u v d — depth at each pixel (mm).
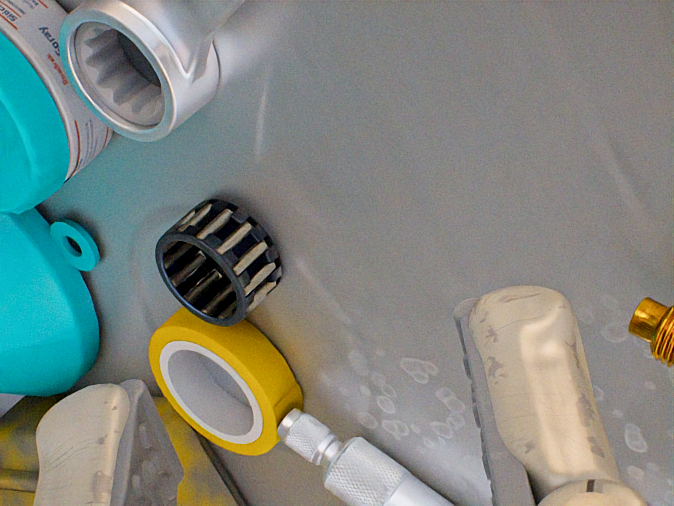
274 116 403
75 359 516
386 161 389
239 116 411
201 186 439
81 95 414
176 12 381
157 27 388
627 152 342
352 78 378
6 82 410
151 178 451
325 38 375
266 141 411
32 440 537
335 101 386
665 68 322
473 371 178
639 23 320
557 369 175
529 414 169
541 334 179
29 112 414
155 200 457
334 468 455
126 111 412
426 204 390
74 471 181
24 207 437
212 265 455
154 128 405
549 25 333
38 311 499
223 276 455
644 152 339
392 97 374
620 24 322
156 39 388
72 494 178
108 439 184
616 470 166
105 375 536
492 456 167
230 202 436
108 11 389
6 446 548
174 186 447
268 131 408
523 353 177
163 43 389
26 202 435
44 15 421
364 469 453
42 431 188
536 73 343
